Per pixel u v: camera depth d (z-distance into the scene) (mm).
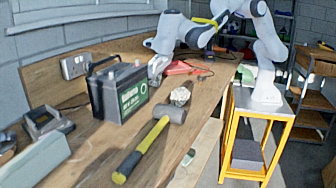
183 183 1172
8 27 503
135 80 626
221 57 1392
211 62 1262
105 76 570
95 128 586
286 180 1379
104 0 1033
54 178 392
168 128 590
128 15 1069
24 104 629
